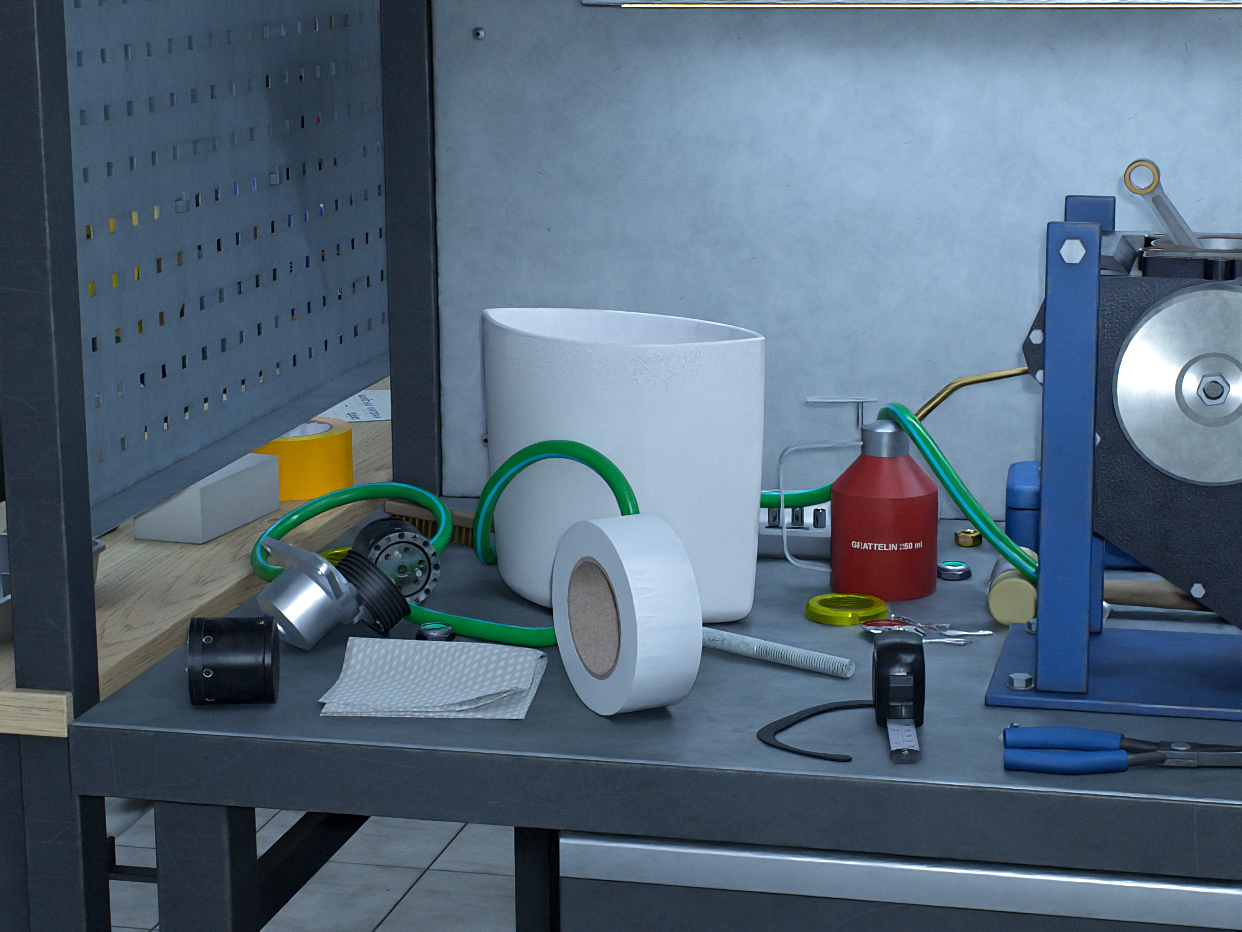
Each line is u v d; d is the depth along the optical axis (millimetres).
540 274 2178
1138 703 1634
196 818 1690
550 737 1602
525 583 1886
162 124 1912
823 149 2103
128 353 1871
